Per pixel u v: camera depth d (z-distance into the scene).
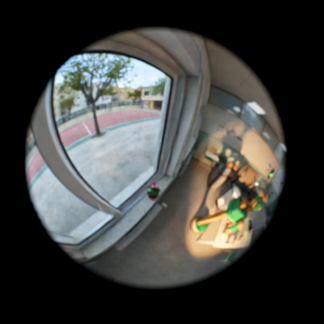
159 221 1.164
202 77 0.275
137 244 0.726
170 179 0.872
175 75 0.273
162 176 0.896
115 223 0.422
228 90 0.807
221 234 0.414
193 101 0.384
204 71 0.268
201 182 1.996
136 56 0.083
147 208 0.588
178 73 0.258
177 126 0.563
